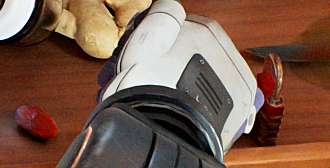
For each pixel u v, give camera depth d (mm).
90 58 785
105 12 776
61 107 741
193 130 393
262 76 713
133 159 314
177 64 440
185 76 433
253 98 490
